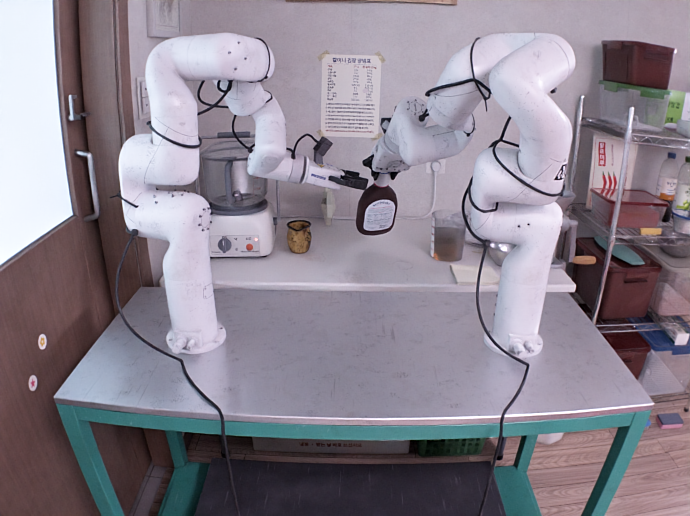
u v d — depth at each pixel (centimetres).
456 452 171.7
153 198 90.1
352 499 123.2
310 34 168.6
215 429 82.3
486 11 164.0
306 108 178.6
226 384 88.4
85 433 85.7
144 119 133.3
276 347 100.3
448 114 87.6
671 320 178.0
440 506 120.2
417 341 102.8
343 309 115.6
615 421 81.5
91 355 94.6
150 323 107.7
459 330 106.8
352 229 178.2
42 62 98.3
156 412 81.1
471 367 93.9
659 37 163.5
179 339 95.5
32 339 97.1
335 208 179.8
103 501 91.8
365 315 113.1
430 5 163.9
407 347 100.7
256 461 135.5
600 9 161.2
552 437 169.1
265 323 109.2
